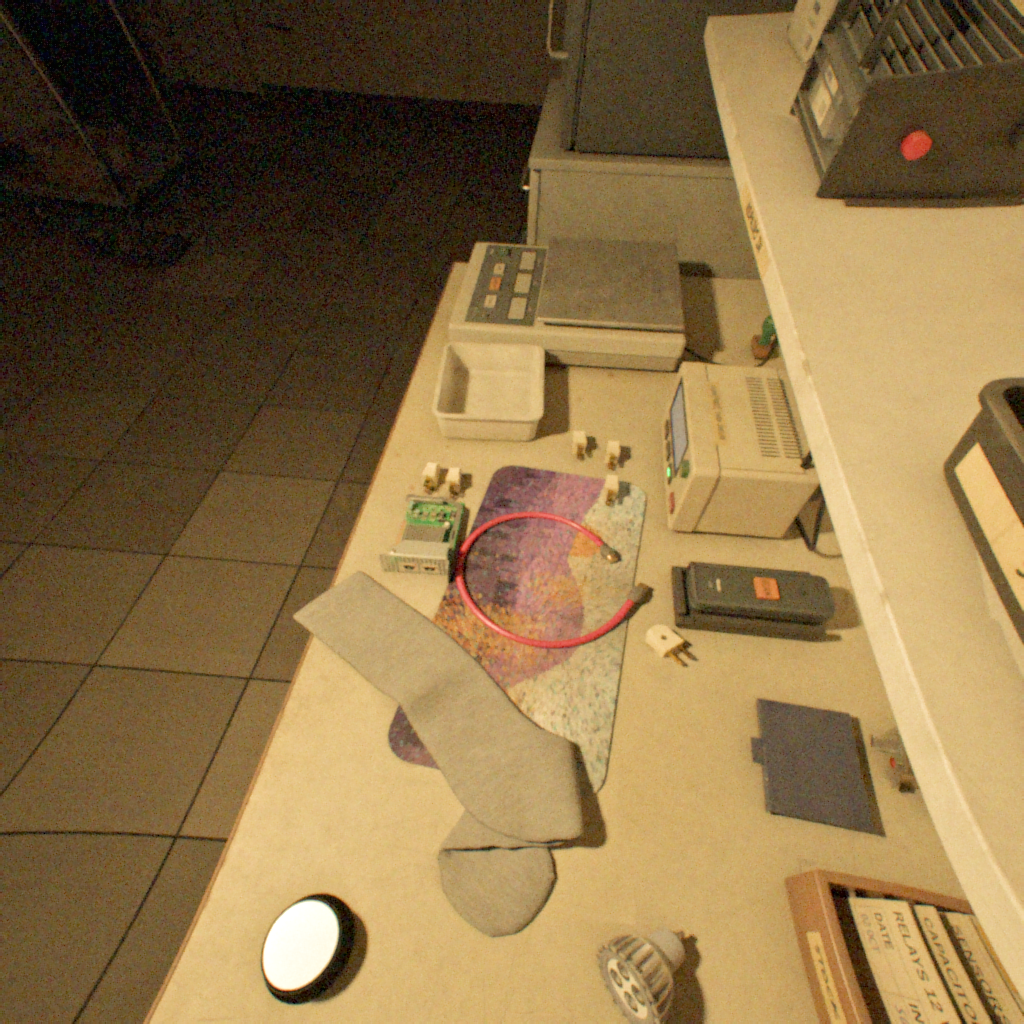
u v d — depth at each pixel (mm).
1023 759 206
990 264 426
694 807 527
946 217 474
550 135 1109
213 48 3849
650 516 744
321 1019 439
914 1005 415
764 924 476
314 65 3824
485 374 924
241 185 3218
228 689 1395
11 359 2187
